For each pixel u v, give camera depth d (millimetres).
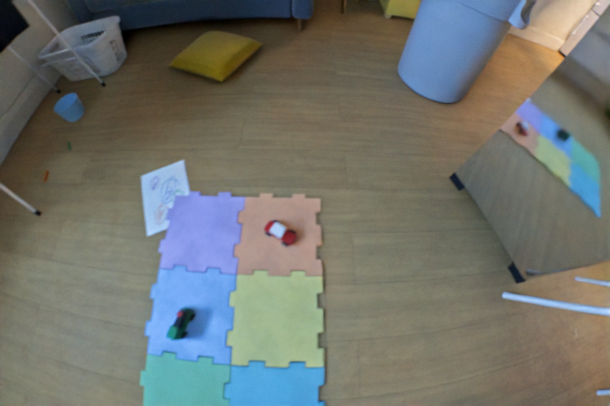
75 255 748
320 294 768
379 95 1244
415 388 629
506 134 683
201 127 1072
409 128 1142
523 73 1598
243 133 1065
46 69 1151
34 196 844
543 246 653
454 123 1191
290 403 594
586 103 418
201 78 1245
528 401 578
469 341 698
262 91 1205
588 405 532
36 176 895
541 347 672
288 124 1103
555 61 1887
